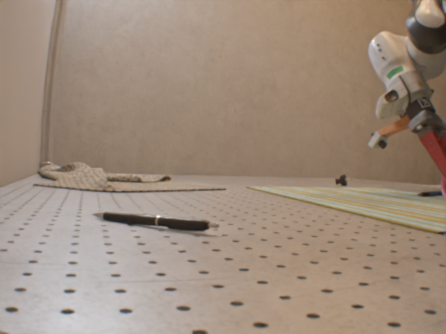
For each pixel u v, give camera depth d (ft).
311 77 5.443
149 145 4.702
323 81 5.516
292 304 0.541
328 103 5.555
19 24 2.181
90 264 0.702
